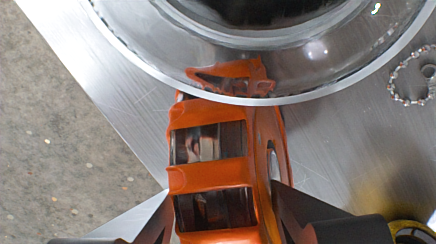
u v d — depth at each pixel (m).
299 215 0.164
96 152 1.357
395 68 0.243
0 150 1.399
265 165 0.208
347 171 0.285
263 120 0.217
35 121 1.318
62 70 1.210
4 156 1.411
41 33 0.255
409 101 0.248
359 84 0.251
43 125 1.323
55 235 1.597
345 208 0.302
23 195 1.501
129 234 0.161
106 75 0.266
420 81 0.245
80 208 1.502
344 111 0.261
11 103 1.291
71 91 1.245
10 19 1.141
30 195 1.497
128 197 1.447
